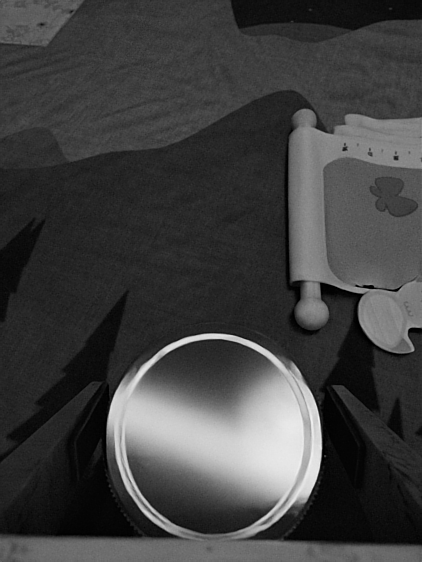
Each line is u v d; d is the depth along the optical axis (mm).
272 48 459
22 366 272
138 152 377
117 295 298
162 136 388
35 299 299
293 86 421
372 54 447
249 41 468
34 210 344
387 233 308
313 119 356
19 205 348
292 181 328
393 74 426
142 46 470
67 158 376
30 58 465
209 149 376
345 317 283
